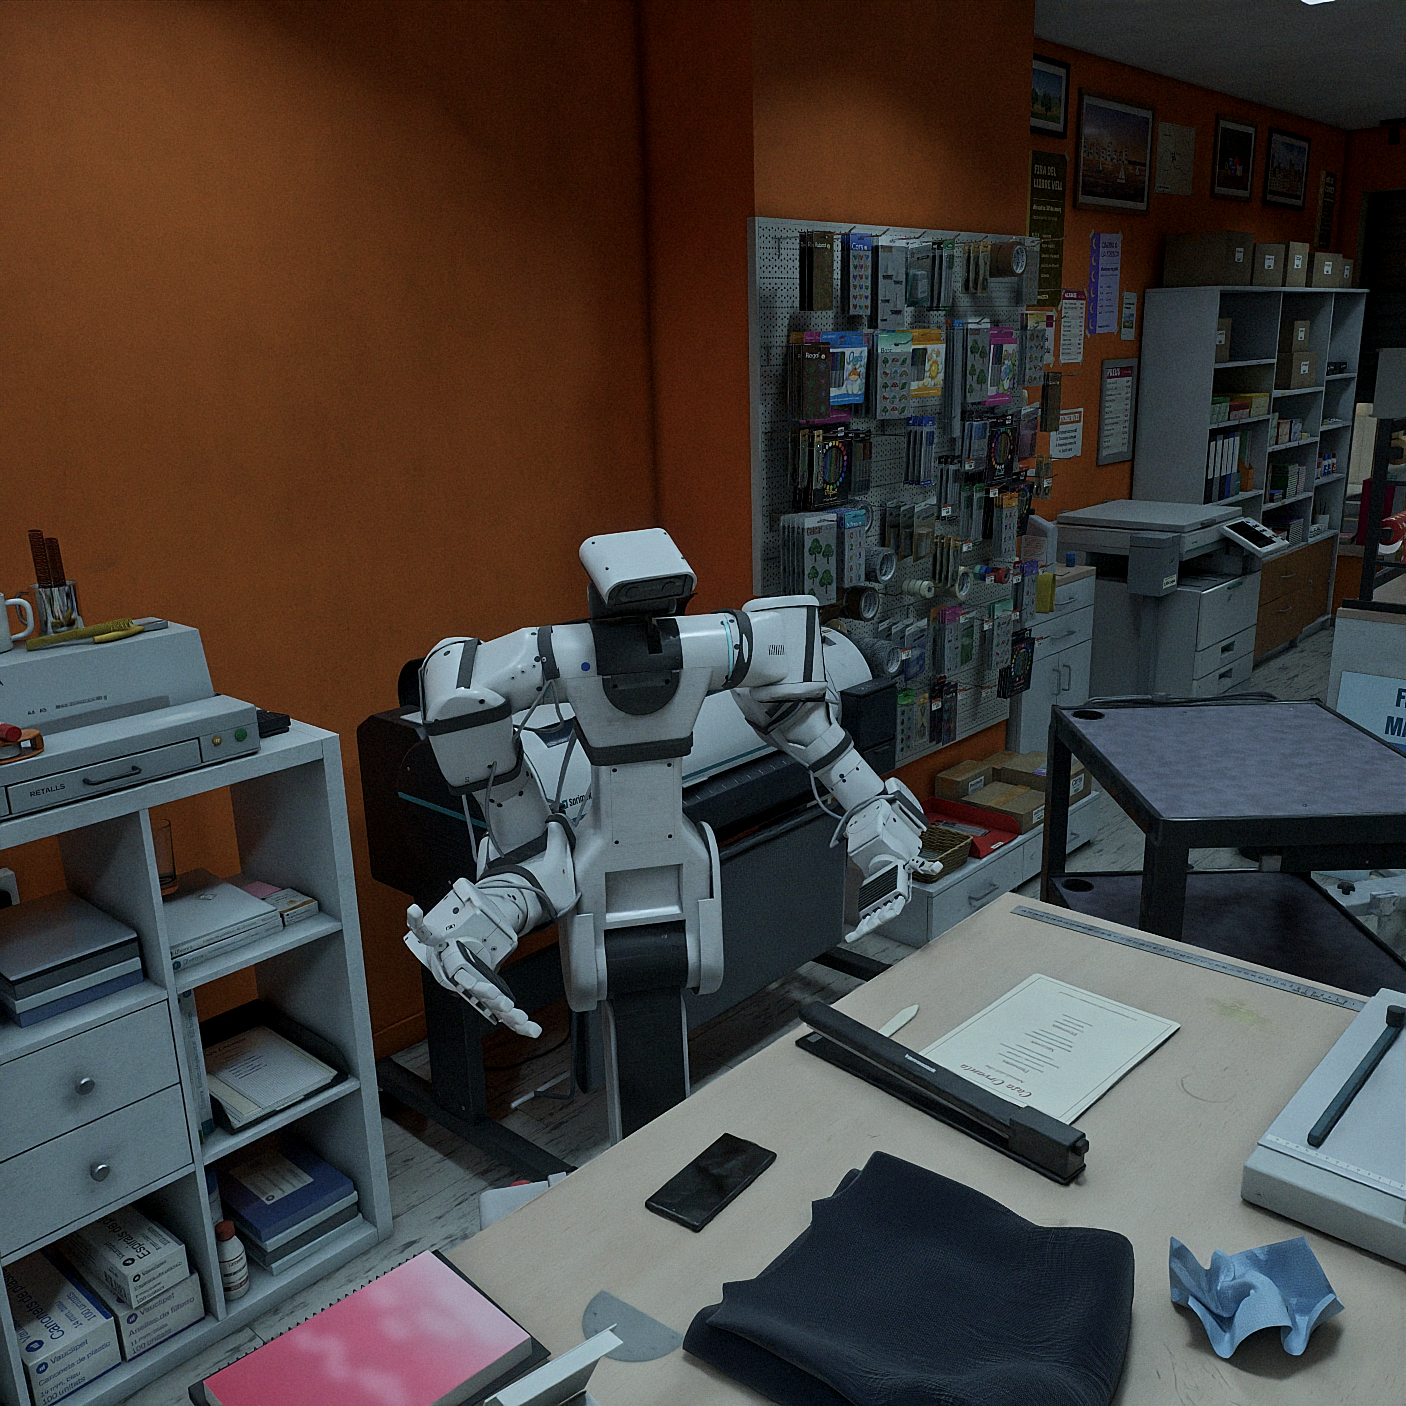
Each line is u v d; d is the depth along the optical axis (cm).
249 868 274.0
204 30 264.4
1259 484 663.1
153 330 266.9
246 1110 249.6
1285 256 645.0
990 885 414.2
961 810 440.9
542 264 338.9
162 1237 243.2
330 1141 277.2
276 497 293.6
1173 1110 150.2
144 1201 260.0
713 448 365.6
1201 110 616.5
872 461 390.7
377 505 313.8
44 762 205.6
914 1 373.3
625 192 356.1
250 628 294.3
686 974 183.7
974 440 402.1
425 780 264.0
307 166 285.9
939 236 397.2
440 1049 291.4
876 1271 123.7
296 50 279.6
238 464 285.5
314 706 310.1
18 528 253.8
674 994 185.1
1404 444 411.5
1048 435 557.8
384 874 288.2
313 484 300.0
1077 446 579.2
